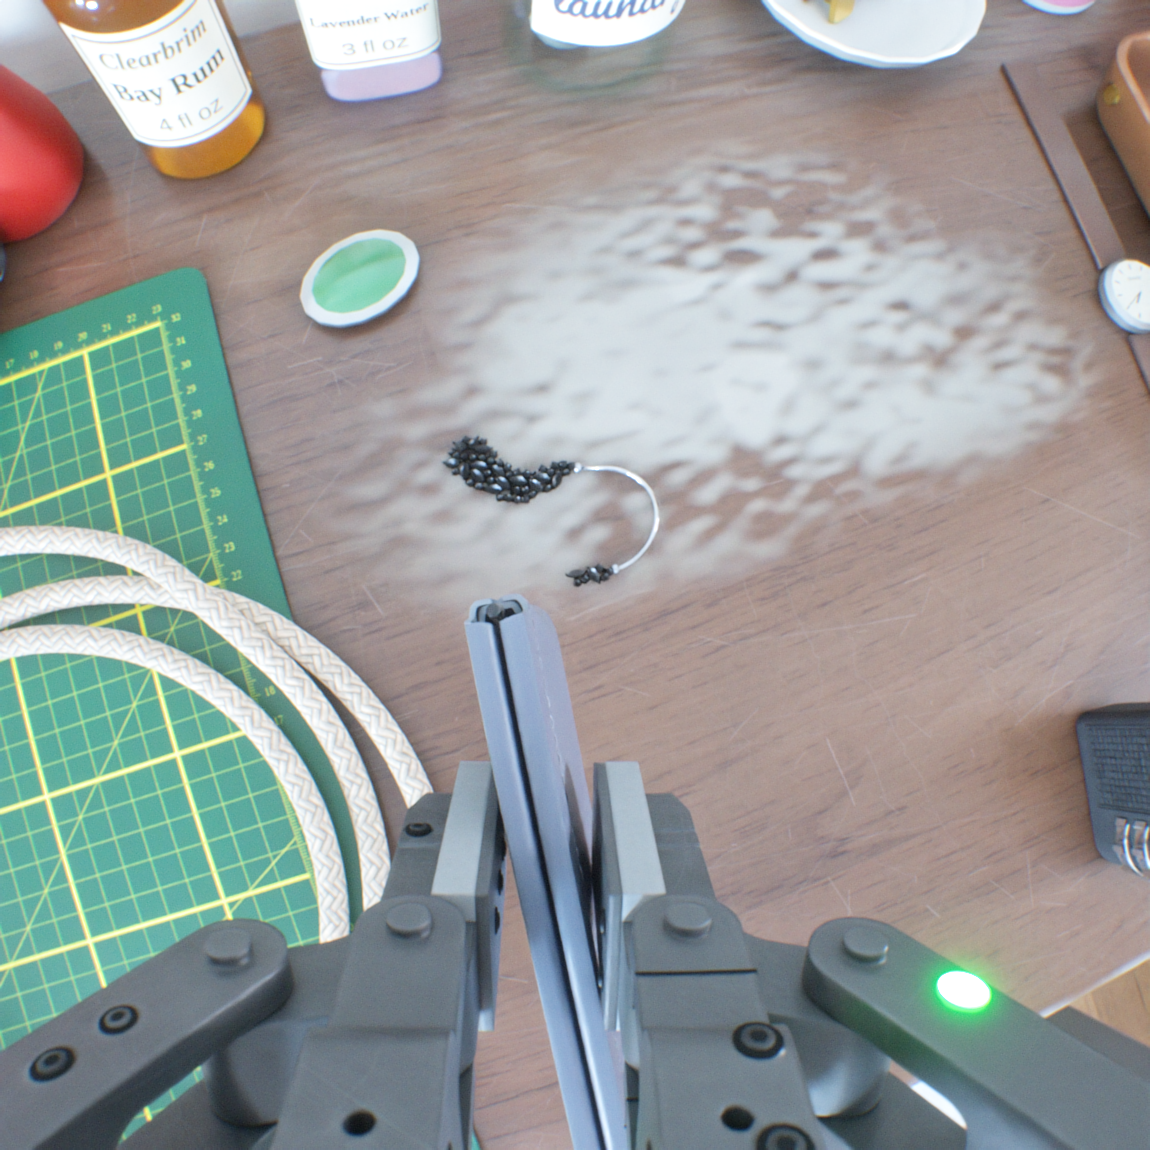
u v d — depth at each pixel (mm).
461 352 283
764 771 267
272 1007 75
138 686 252
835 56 321
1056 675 281
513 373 283
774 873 261
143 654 245
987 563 286
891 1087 83
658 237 297
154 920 240
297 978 81
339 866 241
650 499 279
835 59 320
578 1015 102
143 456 265
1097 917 267
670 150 304
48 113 259
